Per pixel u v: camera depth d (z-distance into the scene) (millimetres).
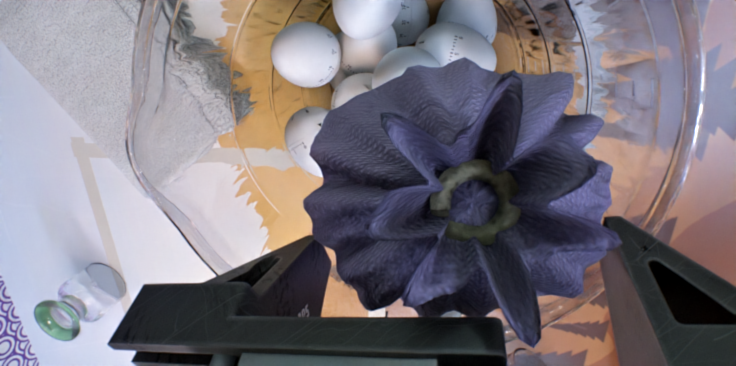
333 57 343
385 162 84
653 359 88
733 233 460
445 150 65
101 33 447
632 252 102
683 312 98
